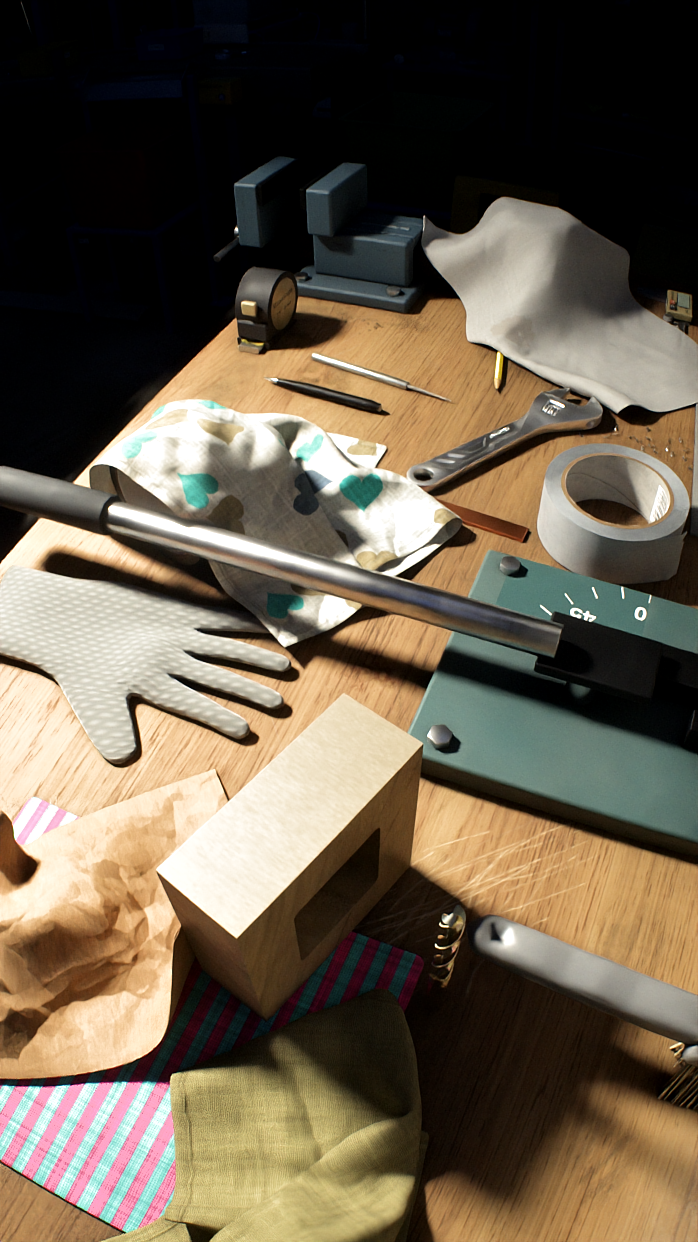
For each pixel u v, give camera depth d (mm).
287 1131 357
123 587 592
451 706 510
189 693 533
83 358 2506
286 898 333
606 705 507
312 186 809
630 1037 391
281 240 901
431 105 2428
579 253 814
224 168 3659
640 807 460
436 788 496
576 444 706
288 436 678
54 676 550
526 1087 378
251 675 555
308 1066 380
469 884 456
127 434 732
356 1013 393
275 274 783
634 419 731
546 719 502
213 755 515
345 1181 337
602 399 726
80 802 494
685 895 443
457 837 475
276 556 527
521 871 459
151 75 2214
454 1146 360
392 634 574
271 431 637
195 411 594
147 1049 380
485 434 701
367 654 563
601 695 512
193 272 2868
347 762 368
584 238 817
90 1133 361
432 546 624
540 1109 370
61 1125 363
